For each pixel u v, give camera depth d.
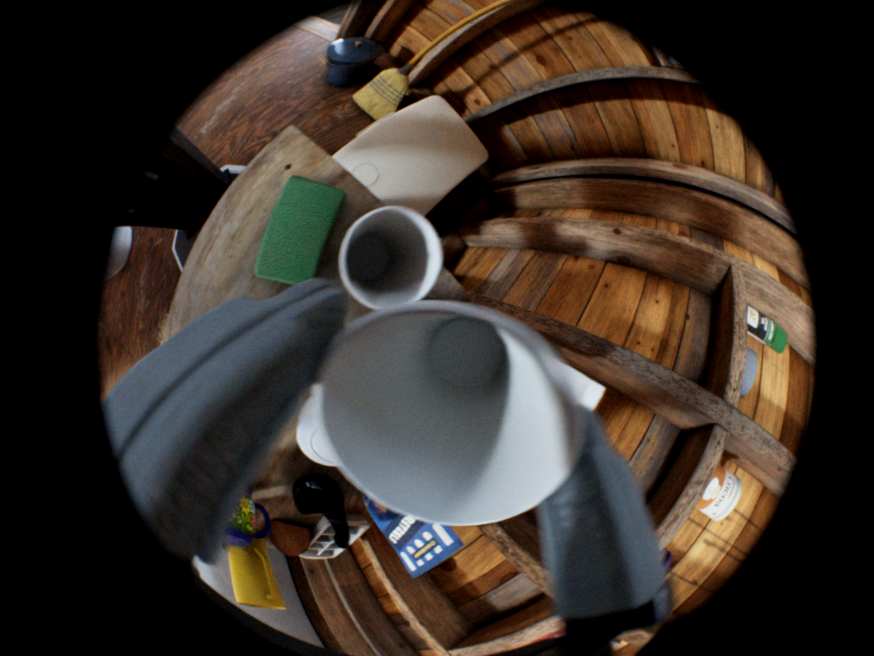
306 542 0.244
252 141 0.274
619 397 0.390
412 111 0.392
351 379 0.067
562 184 0.687
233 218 0.103
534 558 0.217
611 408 0.392
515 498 0.059
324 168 0.143
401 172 0.501
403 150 0.463
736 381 0.121
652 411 0.318
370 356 0.072
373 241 0.211
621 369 0.304
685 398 0.197
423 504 0.067
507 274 0.826
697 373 0.265
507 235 0.825
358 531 0.363
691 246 0.249
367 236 0.203
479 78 0.402
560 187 0.711
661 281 0.407
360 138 0.372
